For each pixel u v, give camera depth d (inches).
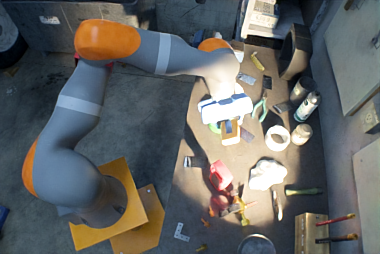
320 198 35.39
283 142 40.94
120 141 78.34
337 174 36.08
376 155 25.65
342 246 30.27
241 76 49.09
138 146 77.42
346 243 29.55
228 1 87.69
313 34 54.58
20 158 74.21
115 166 40.58
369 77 29.10
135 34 24.27
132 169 73.13
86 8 71.86
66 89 23.52
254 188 36.28
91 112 24.24
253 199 35.59
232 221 33.84
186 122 43.06
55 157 22.99
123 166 40.61
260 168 37.52
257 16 54.85
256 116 43.86
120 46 23.42
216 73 27.21
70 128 23.39
